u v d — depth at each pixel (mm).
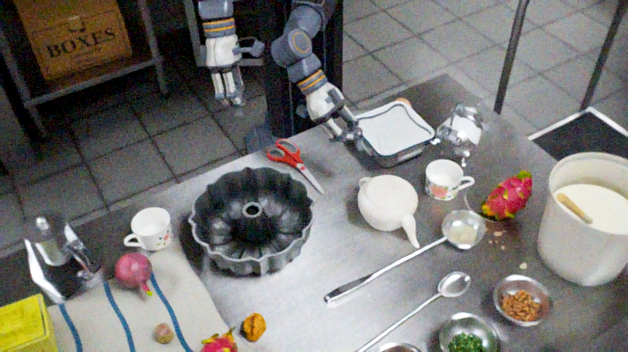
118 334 1201
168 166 2666
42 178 2637
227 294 1259
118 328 1210
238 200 1409
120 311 1237
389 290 1255
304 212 1344
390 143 1469
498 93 1784
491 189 1439
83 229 1389
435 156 1520
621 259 1178
